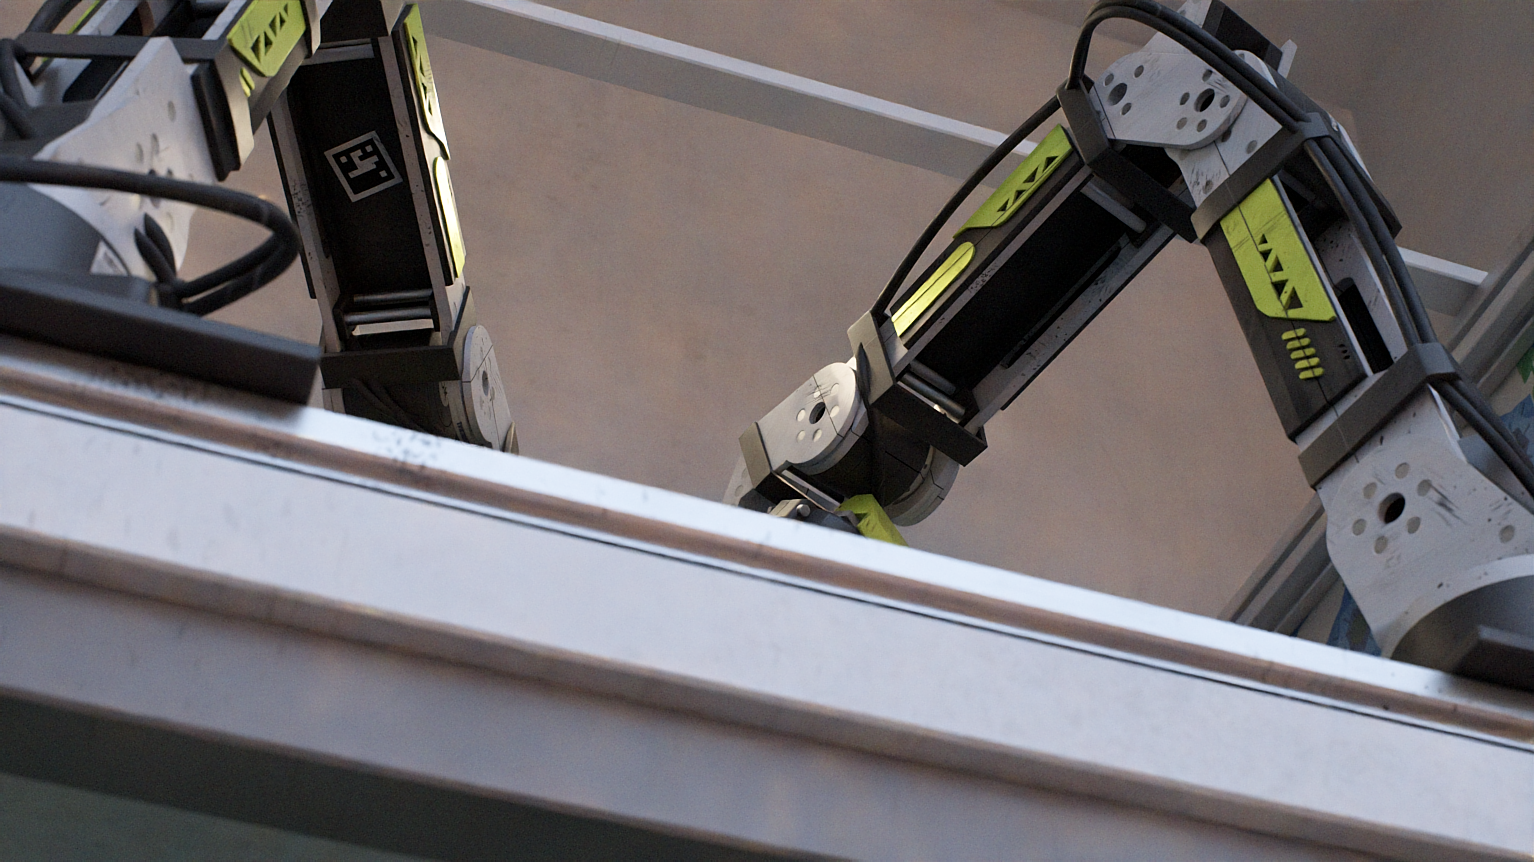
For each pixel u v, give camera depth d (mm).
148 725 488
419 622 514
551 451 2217
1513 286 1564
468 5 1451
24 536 495
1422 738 591
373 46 994
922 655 555
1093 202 1098
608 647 526
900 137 1524
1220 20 1051
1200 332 2649
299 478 528
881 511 1112
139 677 493
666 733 529
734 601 546
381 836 517
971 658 559
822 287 2487
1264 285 904
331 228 1059
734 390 2347
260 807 510
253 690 500
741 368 2370
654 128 2562
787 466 1131
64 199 622
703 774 525
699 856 520
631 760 521
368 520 526
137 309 540
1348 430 831
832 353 2428
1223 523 2460
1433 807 577
